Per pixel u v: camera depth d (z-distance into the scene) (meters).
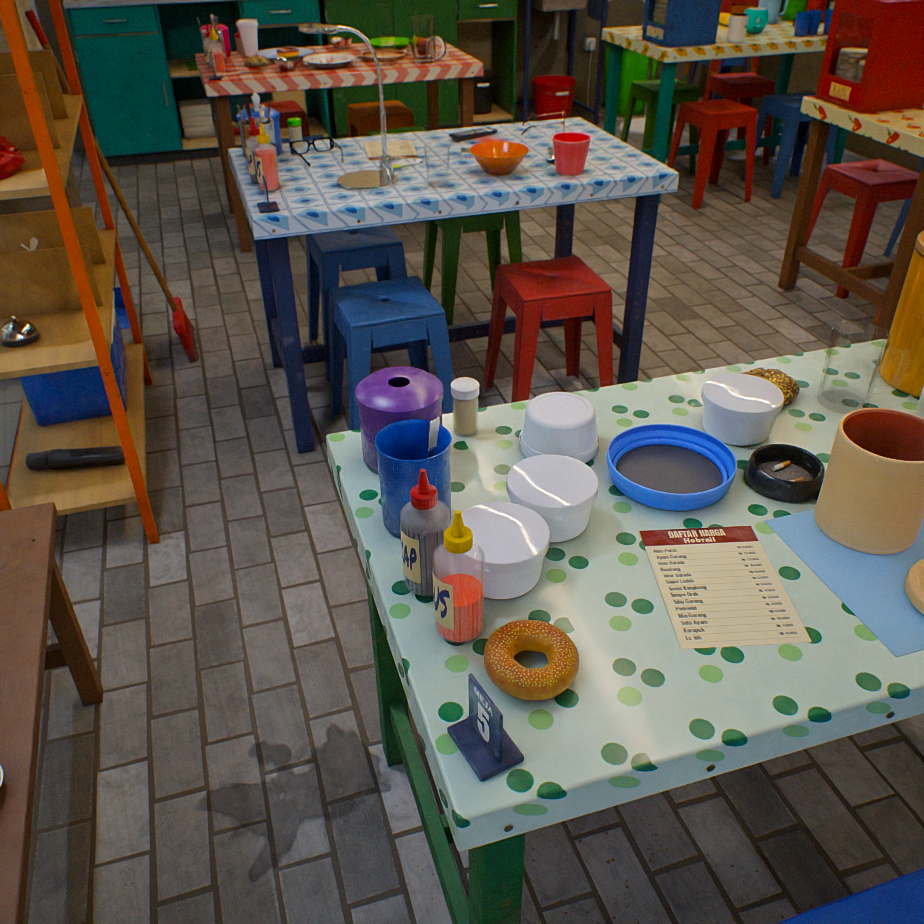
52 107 2.210
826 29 4.344
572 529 1.121
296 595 2.131
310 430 2.604
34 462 2.270
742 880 1.524
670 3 4.006
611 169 2.498
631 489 1.189
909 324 1.395
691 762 0.875
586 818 1.626
